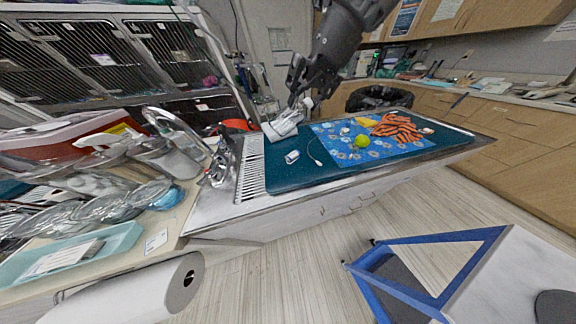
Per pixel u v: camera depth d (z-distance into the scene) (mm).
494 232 312
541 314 193
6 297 245
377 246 799
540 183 984
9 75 918
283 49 1868
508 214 1082
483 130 1186
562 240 924
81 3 865
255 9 1503
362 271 546
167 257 369
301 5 1589
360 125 681
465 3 1236
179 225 337
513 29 1180
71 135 344
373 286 594
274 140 580
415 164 470
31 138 304
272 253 945
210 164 529
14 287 247
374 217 1114
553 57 1052
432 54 1769
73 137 347
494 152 1158
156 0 878
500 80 1249
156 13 911
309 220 763
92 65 1101
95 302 283
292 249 958
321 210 643
